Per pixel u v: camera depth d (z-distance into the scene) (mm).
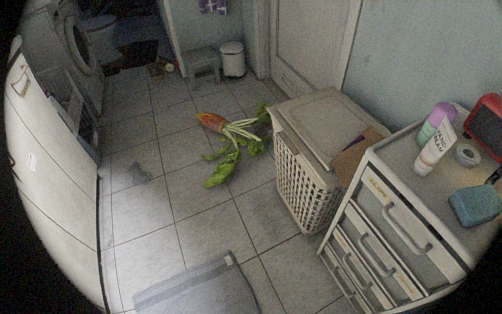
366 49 841
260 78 1954
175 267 901
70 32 1330
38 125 740
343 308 781
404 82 735
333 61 1157
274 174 1255
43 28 1122
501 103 399
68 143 938
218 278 868
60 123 918
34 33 1105
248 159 1333
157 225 1038
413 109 733
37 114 752
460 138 488
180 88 1877
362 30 829
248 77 1990
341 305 790
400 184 401
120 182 1211
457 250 312
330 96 884
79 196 880
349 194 575
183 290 829
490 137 419
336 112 814
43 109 806
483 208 326
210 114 1470
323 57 1241
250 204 1126
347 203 602
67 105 1195
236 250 962
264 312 782
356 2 794
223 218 1072
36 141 699
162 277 868
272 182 1218
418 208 374
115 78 2017
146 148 1398
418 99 705
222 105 1707
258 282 865
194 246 972
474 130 454
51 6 1151
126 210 1089
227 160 1202
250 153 1299
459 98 581
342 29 1029
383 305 558
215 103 1725
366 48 839
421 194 391
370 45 817
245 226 1046
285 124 787
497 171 359
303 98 895
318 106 840
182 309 775
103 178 1226
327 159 661
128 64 2178
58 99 1284
